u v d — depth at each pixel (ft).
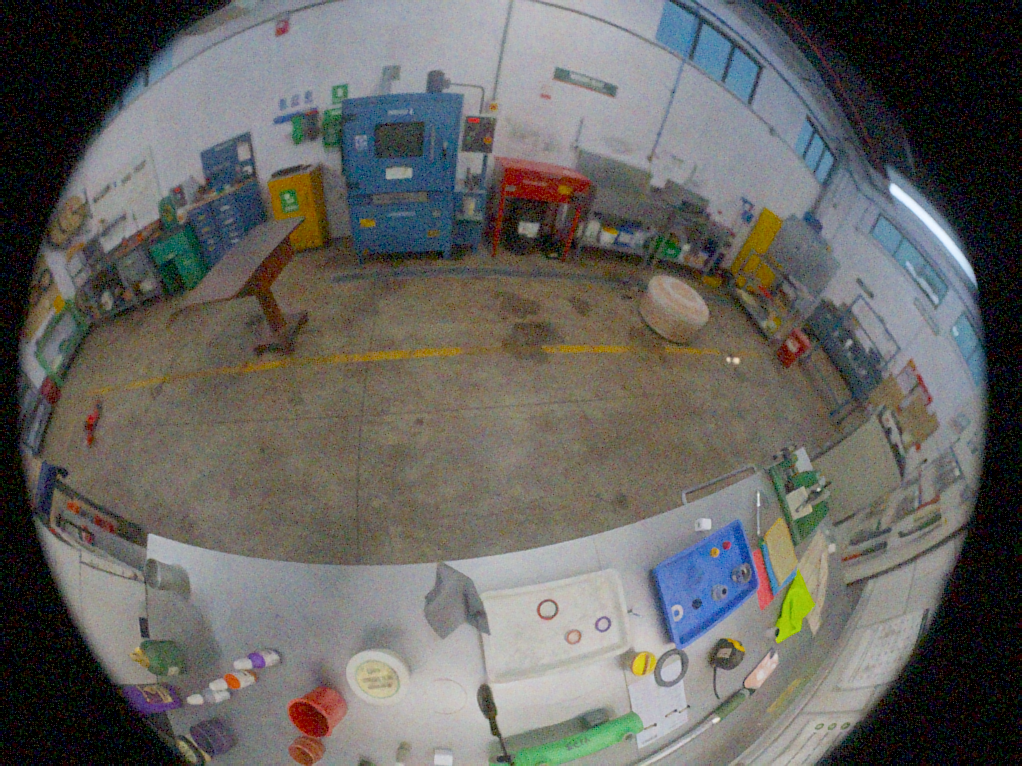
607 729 0.776
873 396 5.522
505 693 1.042
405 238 7.466
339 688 0.884
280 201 6.245
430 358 6.061
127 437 3.176
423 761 0.675
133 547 0.886
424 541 3.993
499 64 4.898
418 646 1.154
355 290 7.103
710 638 1.234
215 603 0.915
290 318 5.795
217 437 4.096
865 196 5.533
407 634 1.185
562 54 4.679
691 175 8.373
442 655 1.144
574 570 1.530
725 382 7.280
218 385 4.737
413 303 7.035
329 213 8.017
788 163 6.670
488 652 1.135
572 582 1.416
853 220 7.530
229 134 3.987
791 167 6.797
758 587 1.351
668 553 1.628
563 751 0.683
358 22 2.714
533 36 4.121
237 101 3.181
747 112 5.232
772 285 12.730
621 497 4.848
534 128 6.980
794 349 8.190
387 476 4.488
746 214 9.398
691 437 5.871
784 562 1.503
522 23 3.696
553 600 1.388
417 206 6.738
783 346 8.770
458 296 7.425
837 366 11.137
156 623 0.554
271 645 0.911
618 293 8.859
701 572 1.534
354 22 2.667
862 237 7.301
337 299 6.805
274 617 1.026
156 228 3.922
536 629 1.289
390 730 0.784
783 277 8.077
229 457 3.962
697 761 0.519
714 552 1.586
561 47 4.454
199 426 4.088
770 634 1.109
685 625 1.303
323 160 6.366
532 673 1.080
